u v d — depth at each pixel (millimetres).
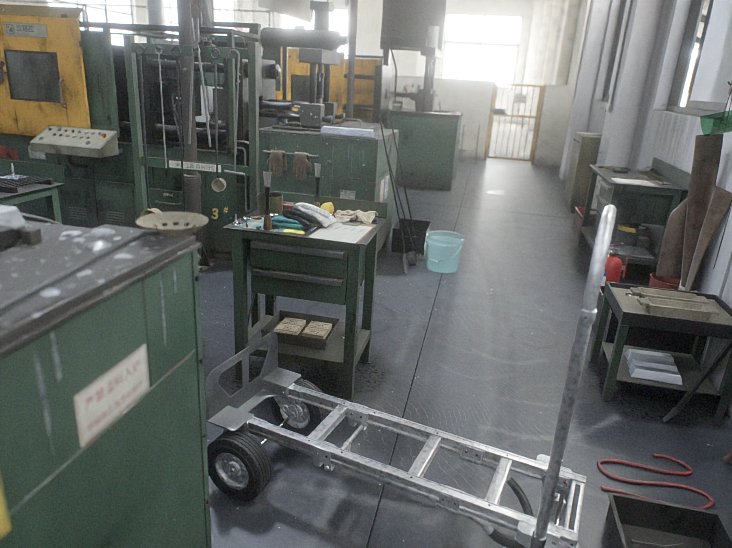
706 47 4682
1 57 4219
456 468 2240
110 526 1056
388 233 5038
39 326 811
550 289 4297
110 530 1058
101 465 1005
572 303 4043
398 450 2326
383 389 2775
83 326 910
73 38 4046
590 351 3316
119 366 1019
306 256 2468
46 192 3077
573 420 2614
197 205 4127
